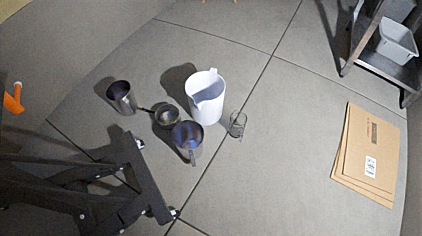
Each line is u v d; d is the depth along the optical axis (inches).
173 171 38.34
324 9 69.78
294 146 40.45
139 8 57.66
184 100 46.62
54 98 45.28
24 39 31.84
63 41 40.79
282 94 47.20
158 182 37.26
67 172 32.05
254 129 42.60
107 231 27.36
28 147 40.85
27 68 35.27
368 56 43.91
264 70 51.22
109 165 30.65
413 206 29.68
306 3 71.49
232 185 36.84
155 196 30.32
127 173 38.11
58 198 22.73
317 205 34.24
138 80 50.16
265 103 45.91
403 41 45.59
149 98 47.14
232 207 34.82
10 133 36.55
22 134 39.77
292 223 32.91
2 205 29.13
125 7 52.67
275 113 44.53
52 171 37.96
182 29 60.82
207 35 58.87
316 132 41.96
